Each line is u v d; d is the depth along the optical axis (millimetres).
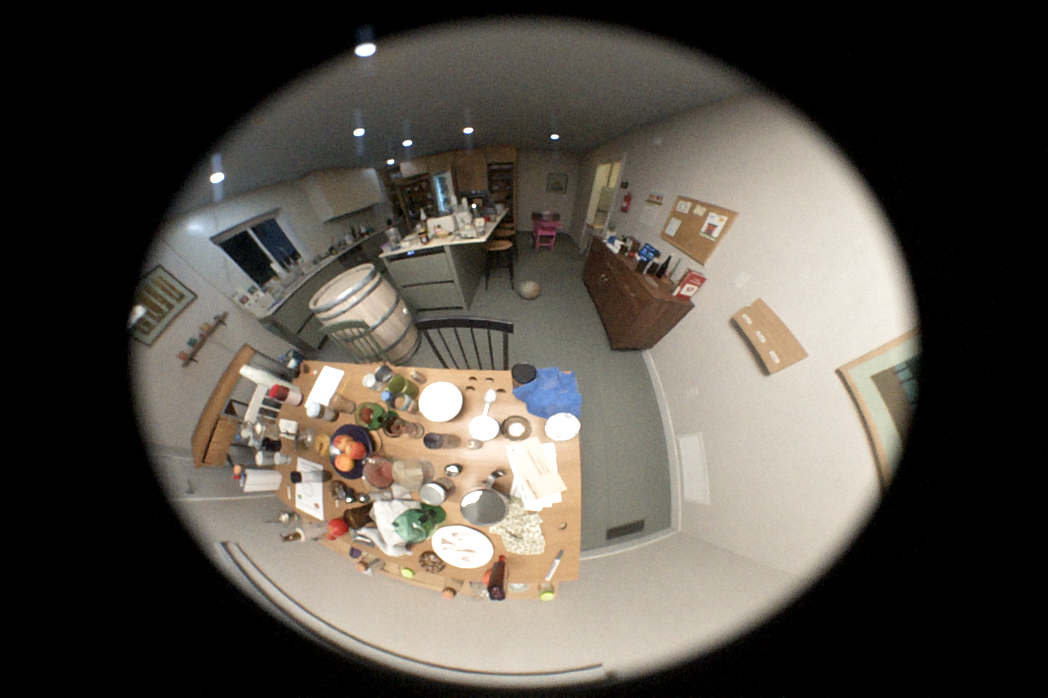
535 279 2297
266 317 737
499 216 1750
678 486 755
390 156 1086
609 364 1521
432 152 1439
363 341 960
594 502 837
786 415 261
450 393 560
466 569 207
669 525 610
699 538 344
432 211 3110
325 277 1370
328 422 453
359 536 206
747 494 277
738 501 299
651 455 1018
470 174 2090
